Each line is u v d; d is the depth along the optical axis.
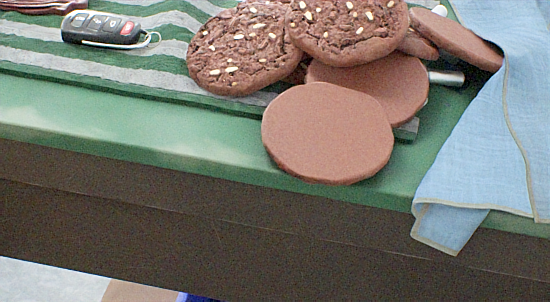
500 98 0.842
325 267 0.858
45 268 1.865
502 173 0.767
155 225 0.870
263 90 0.837
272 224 0.794
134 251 0.888
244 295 0.890
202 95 0.826
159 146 0.777
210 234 0.863
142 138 0.783
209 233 0.863
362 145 0.766
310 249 0.851
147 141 0.781
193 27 0.892
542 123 0.821
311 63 0.829
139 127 0.794
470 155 0.784
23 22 0.894
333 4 0.831
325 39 0.812
